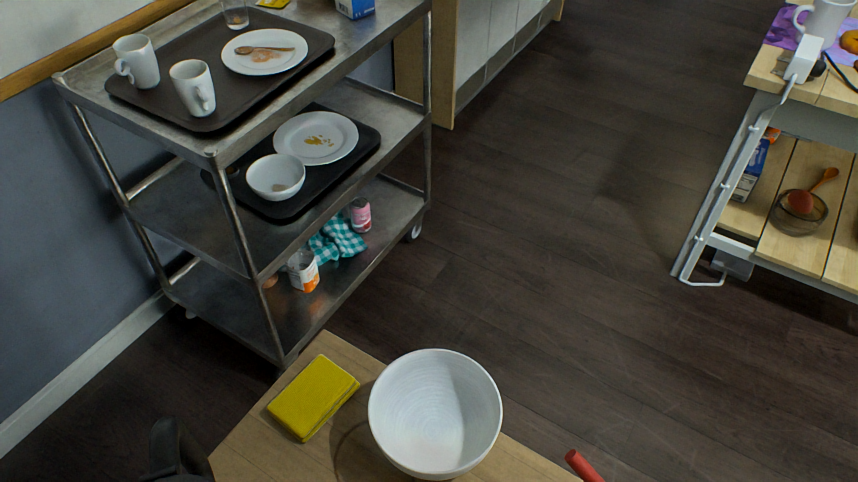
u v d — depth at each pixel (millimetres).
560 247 2125
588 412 1709
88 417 1710
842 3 1484
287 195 1518
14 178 1365
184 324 1918
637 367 1804
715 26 3138
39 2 1260
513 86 2790
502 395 1745
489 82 2813
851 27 1592
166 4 1500
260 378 1787
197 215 1533
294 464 705
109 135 1525
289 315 1755
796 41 1542
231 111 1228
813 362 1813
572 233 2170
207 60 1356
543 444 1647
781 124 1534
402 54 2436
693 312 1936
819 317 1921
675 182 2346
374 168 1632
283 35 1397
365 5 1476
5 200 1368
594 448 1639
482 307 1954
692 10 3253
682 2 3314
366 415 745
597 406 1721
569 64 2910
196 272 1865
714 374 1787
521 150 2482
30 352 1589
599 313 1936
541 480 691
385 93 1860
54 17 1298
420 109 1819
